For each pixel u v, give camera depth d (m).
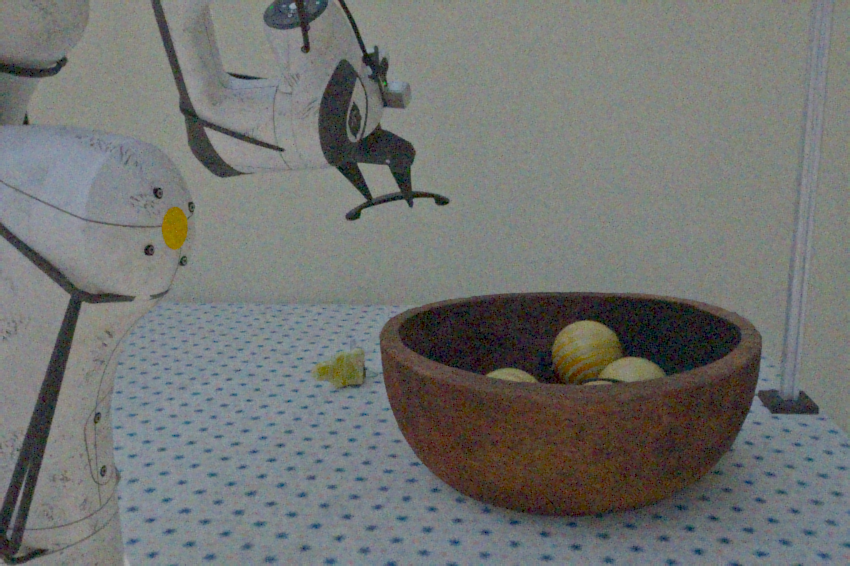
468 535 0.814
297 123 0.835
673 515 0.846
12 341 0.452
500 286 1.718
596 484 0.765
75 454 0.503
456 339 1.053
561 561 0.767
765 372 1.260
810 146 1.042
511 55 1.614
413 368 0.810
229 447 1.023
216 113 0.852
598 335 0.991
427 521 0.842
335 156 0.859
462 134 1.657
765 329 1.685
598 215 1.666
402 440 1.036
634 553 0.779
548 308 1.087
